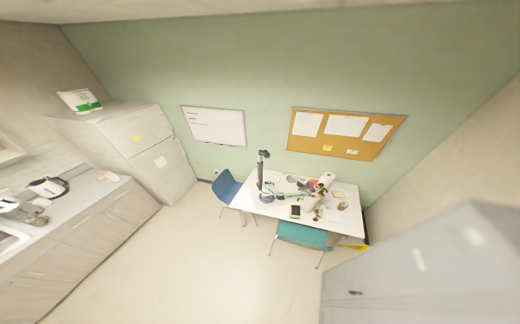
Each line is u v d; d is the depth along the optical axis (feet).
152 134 5.881
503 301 1.199
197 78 4.756
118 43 4.624
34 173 5.049
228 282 5.455
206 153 7.378
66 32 4.816
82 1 2.400
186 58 4.408
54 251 4.431
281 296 5.139
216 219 7.438
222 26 3.648
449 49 2.961
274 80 4.203
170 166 7.110
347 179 6.140
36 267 4.181
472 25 2.691
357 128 4.507
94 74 5.725
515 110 2.827
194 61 4.409
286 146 5.688
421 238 2.052
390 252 2.535
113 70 5.371
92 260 5.424
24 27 4.220
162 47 4.365
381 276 2.580
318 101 4.292
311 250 6.280
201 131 6.340
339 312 3.585
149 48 4.484
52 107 5.035
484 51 2.864
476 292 1.367
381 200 6.207
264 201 5.374
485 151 3.110
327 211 5.106
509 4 2.452
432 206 3.915
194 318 4.742
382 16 2.888
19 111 4.497
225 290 5.278
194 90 5.087
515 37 2.661
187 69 4.634
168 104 5.815
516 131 2.729
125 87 5.778
